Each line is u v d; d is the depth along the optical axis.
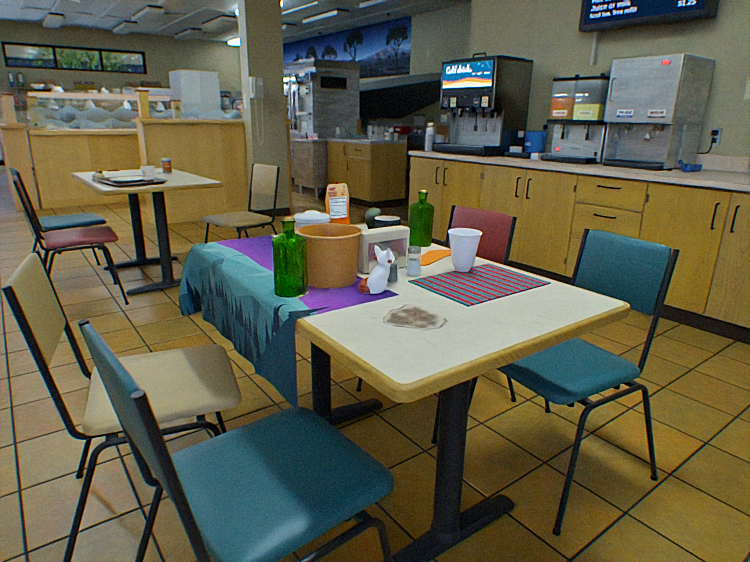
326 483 1.066
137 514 1.557
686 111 3.171
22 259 4.239
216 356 1.617
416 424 2.052
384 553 1.072
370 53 10.308
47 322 1.292
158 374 1.504
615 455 1.880
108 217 6.018
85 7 8.851
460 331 1.090
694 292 2.958
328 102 7.330
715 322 2.968
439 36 8.728
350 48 10.817
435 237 4.683
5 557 1.390
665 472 1.793
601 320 1.193
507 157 4.107
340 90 7.397
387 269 1.313
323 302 1.243
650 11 3.370
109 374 0.817
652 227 3.088
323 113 7.328
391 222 1.840
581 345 1.745
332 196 1.894
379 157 6.662
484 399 2.245
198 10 8.974
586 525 1.549
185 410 1.335
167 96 8.447
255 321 1.327
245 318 1.406
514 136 4.242
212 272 1.582
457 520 1.424
